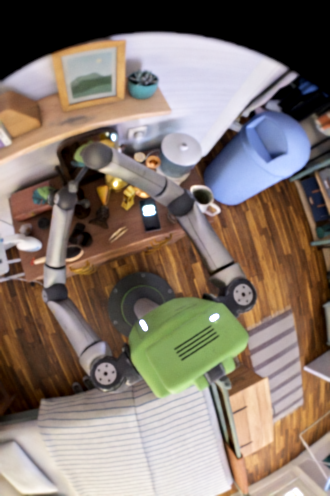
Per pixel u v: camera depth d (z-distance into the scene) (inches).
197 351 16.25
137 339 26.18
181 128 35.15
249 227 80.01
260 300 82.69
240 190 64.12
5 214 44.33
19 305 69.84
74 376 74.37
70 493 55.98
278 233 82.18
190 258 77.43
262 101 55.61
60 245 27.95
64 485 55.15
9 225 51.68
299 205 83.27
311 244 84.82
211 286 79.24
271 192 80.65
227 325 16.72
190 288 78.15
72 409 55.28
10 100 12.42
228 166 58.10
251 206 79.62
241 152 49.53
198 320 17.44
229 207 78.29
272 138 41.37
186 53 15.20
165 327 24.03
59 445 52.21
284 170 45.28
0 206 39.39
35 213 36.06
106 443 54.14
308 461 89.47
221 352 15.88
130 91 17.51
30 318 70.75
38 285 70.47
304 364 89.30
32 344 71.41
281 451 93.13
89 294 73.32
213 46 13.82
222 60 16.61
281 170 45.67
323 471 70.24
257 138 44.84
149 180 23.62
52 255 28.21
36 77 13.18
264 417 67.39
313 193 74.32
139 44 12.80
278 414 89.17
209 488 62.35
